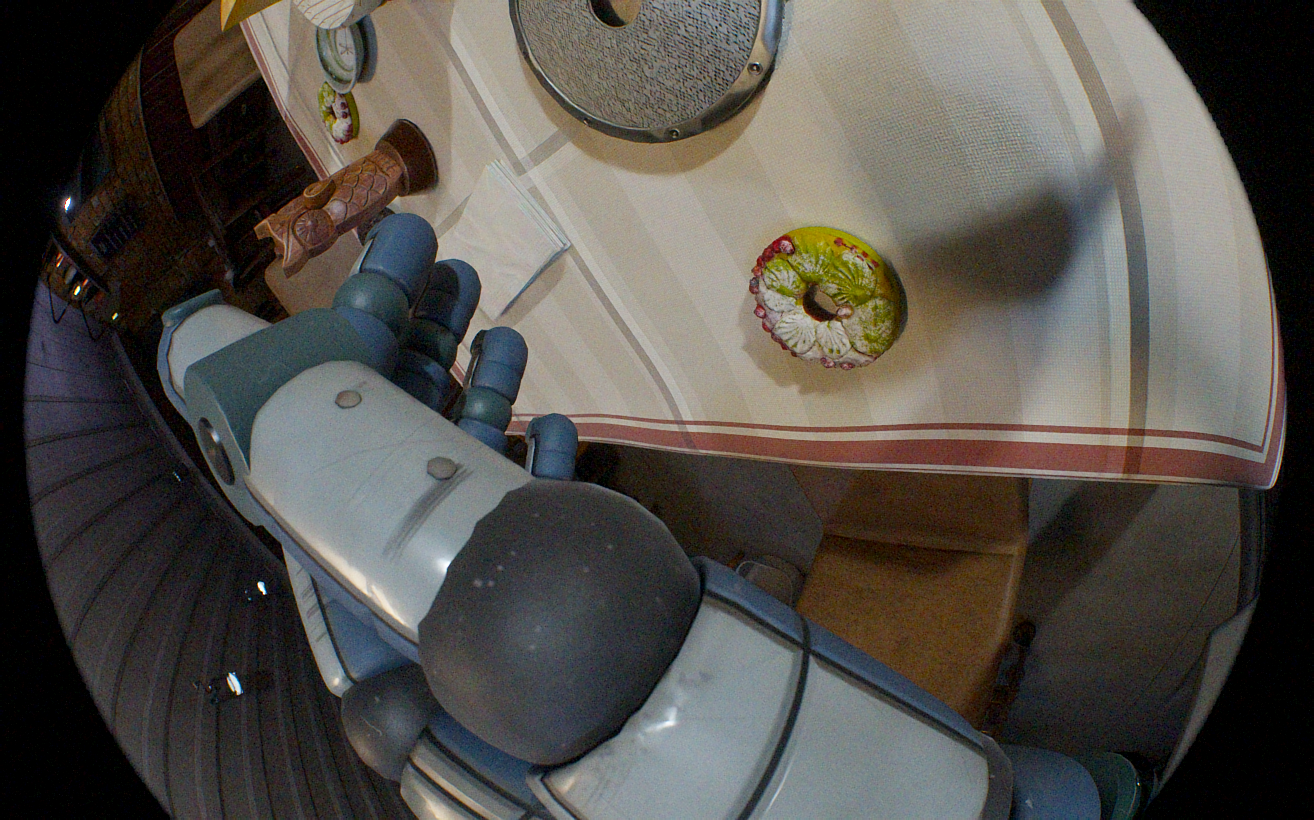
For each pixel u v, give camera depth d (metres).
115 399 2.600
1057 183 0.128
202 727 1.212
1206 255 0.085
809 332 0.244
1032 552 1.173
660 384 0.389
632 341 0.372
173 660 1.410
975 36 0.110
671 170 0.242
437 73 0.275
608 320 0.371
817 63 0.158
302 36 0.315
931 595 0.717
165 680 1.189
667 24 0.167
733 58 0.168
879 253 0.205
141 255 2.701
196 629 1.969
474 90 0.271
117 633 0.985
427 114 0.314
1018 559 0.630
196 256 3.897
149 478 2.663
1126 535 0.877
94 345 2.391
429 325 0.090
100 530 1.372
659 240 0.284
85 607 0.768
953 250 0.180
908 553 0.793
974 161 0.147
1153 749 1.108
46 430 0.912
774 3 0.140
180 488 3.359
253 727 1.698
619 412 0.457
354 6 0.167
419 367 0.085
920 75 0.136
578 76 0.213
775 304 0.244
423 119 0.321
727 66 0.173
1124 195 0.107
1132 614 0.973
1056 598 1.205
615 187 0.272
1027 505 0.602
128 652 1.000
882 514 0.815
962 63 0.121
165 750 0.746
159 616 1.593
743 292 0.274
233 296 4.356
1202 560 0.659
